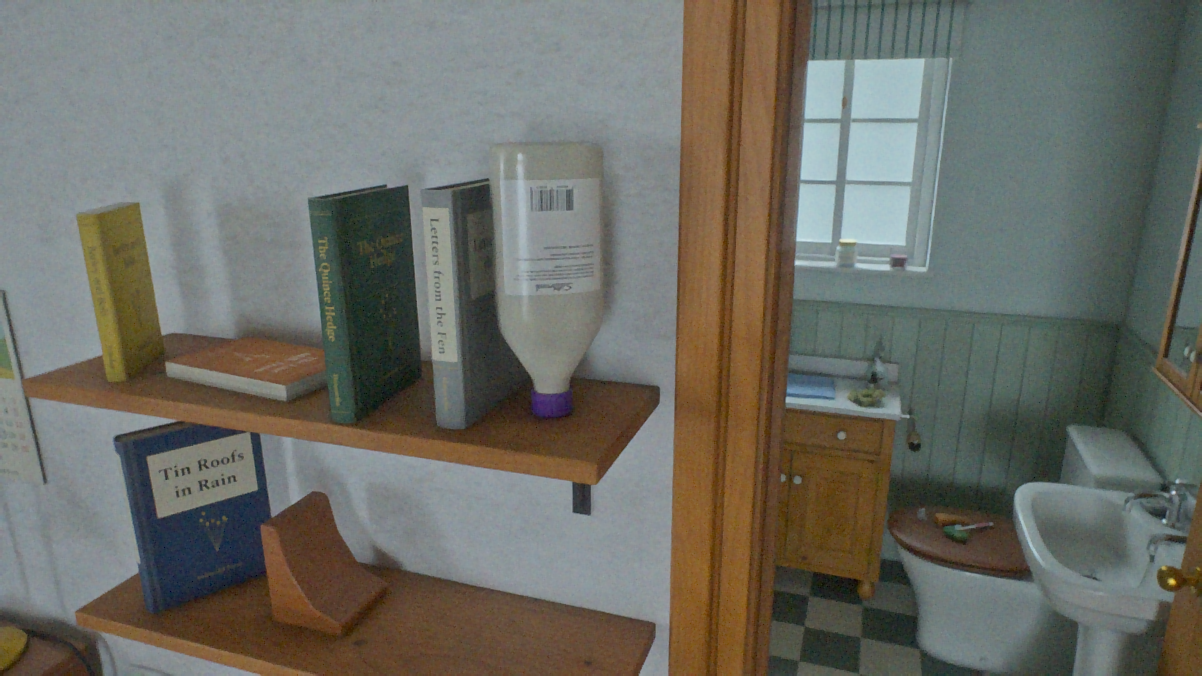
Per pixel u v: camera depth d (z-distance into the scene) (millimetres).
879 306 3060
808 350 3207
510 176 657
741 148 722
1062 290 2861
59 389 828
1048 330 2899
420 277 883
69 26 946
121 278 836
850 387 3050
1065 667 2576
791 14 703
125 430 1107
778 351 821
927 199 3007
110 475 1143
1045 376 2945
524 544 937
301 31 847
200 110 918
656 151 759
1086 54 2645
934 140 2944
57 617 1279
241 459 948
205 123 920
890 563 3307
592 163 671
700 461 808
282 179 907
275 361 844
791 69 740
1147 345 2552
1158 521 2018
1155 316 2528
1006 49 2715
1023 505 2100
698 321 768
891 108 3026
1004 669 2642
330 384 715
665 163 759
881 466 2873
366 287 727
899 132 3040
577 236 681
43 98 990
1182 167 2420
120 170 981
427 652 856
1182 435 2197
